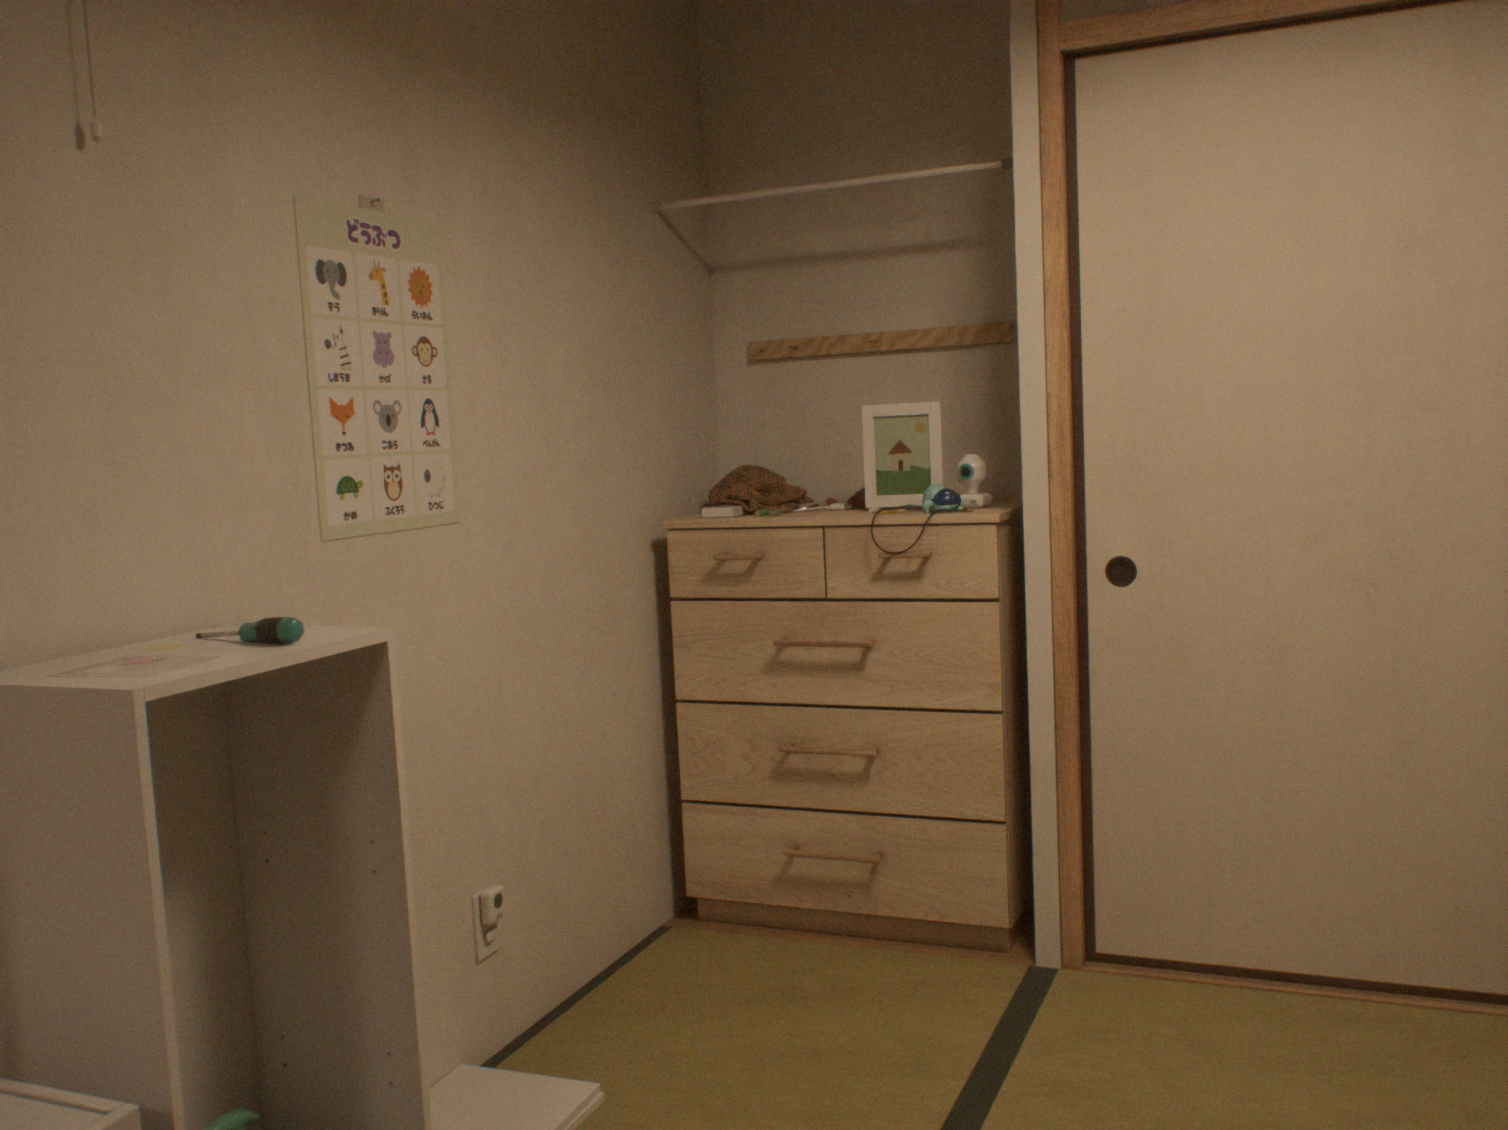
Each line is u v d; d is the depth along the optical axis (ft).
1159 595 8.708
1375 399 8.095
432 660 7.678
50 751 4.702
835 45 10.481
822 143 10.608
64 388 5.464
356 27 7.104
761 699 9.793
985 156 10.133
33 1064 4.918
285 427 6.612
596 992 9.070
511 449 8.422
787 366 10.928
